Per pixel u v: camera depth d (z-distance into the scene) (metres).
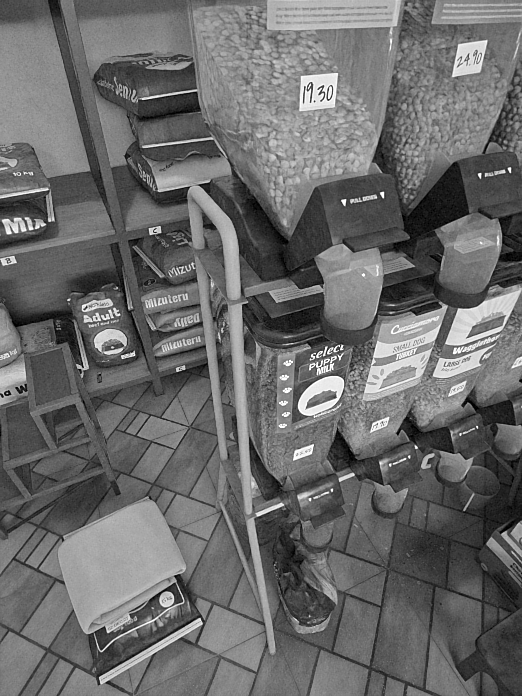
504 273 0.906
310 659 1.499
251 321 0.789
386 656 1.501
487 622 1.574
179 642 1.542
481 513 1.894
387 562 1.745
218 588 1.680
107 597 1.411
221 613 1.613
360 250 0.541
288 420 0.919
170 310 2.249
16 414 1.785
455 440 1.160
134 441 2.211
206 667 1.485
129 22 2.087
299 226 0.625
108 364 2.313
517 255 0.959
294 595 1.290
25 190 1.600
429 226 0.703
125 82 1.681
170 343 2.363
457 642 1.528
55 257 2.466
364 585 1.681
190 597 1.531
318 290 0.857
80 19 2.004
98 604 1.394
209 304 0.971
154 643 1.467
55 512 1.923
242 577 1.710
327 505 1.041
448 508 1.915
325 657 1.503
